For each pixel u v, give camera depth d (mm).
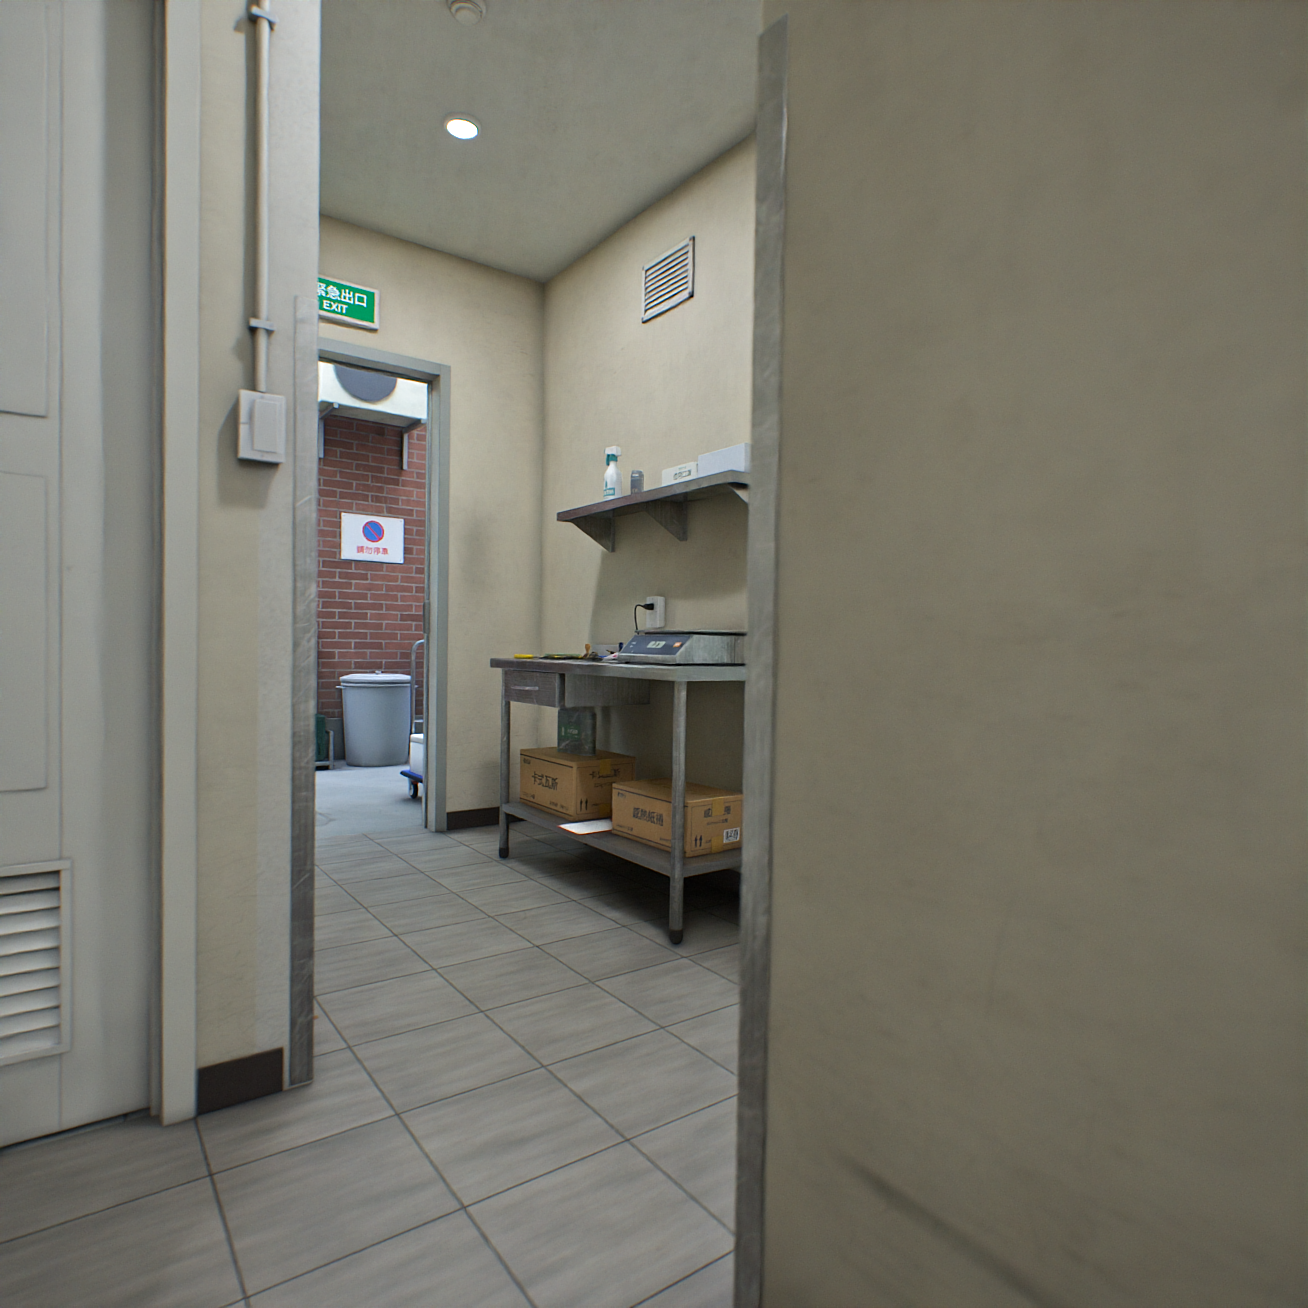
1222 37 519
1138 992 559
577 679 2912
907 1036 711
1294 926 489
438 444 3661
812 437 801
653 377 3222
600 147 2861
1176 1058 540
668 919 2565
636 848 2569
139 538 1443
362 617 5983
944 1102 682
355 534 5930
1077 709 593
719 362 2901
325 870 3047
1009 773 635
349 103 2650
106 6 1394
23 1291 1066
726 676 2394
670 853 2514
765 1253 854
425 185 3118
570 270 3745
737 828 2592
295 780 1549
